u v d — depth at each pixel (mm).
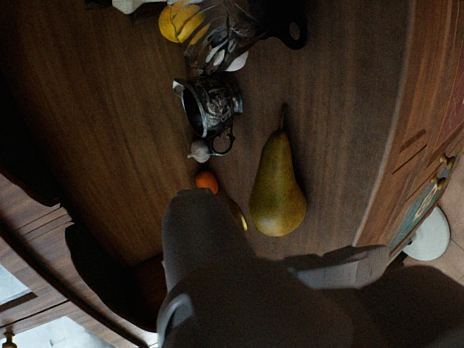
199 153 600
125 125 539
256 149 410
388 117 175
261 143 387
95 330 397
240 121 418
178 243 107
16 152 334
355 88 193
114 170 582
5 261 233
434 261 1014
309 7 190
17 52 329
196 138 654
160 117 573
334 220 298
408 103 166
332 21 178
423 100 244
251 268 77
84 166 535
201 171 721
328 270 113
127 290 717
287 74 265
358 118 205
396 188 342
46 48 360
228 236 111
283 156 292
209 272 79
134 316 625
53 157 481
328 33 189
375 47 156
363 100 191
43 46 354
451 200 846
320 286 113
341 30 175
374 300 60
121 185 614
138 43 453
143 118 552
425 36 180
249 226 601
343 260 121
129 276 755
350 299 65
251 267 78
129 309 619
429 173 428
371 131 198
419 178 389
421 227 1003
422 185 438
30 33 325
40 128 434
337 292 70
